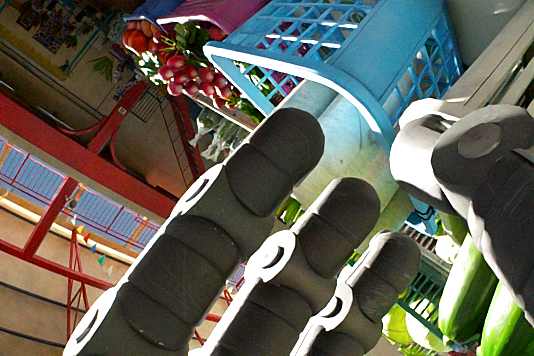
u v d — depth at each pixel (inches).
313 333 2.99
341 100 10.47
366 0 12.52
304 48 20.88
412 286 29.41
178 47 21.81
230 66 15.19
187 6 21.94
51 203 310.57
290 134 2.56
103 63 302.88
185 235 2.26
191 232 2.28
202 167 494.02
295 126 2.59
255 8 16.65
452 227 11.08
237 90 27.36
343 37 16.43
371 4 12.53
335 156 9.84
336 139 9.91
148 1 33.04
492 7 8.13
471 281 7.69
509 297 5.48
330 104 11.26
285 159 2.54
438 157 2.05
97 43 384.04
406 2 8.71
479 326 7.37
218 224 2.43
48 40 347.30
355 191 2.89
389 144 8.77
